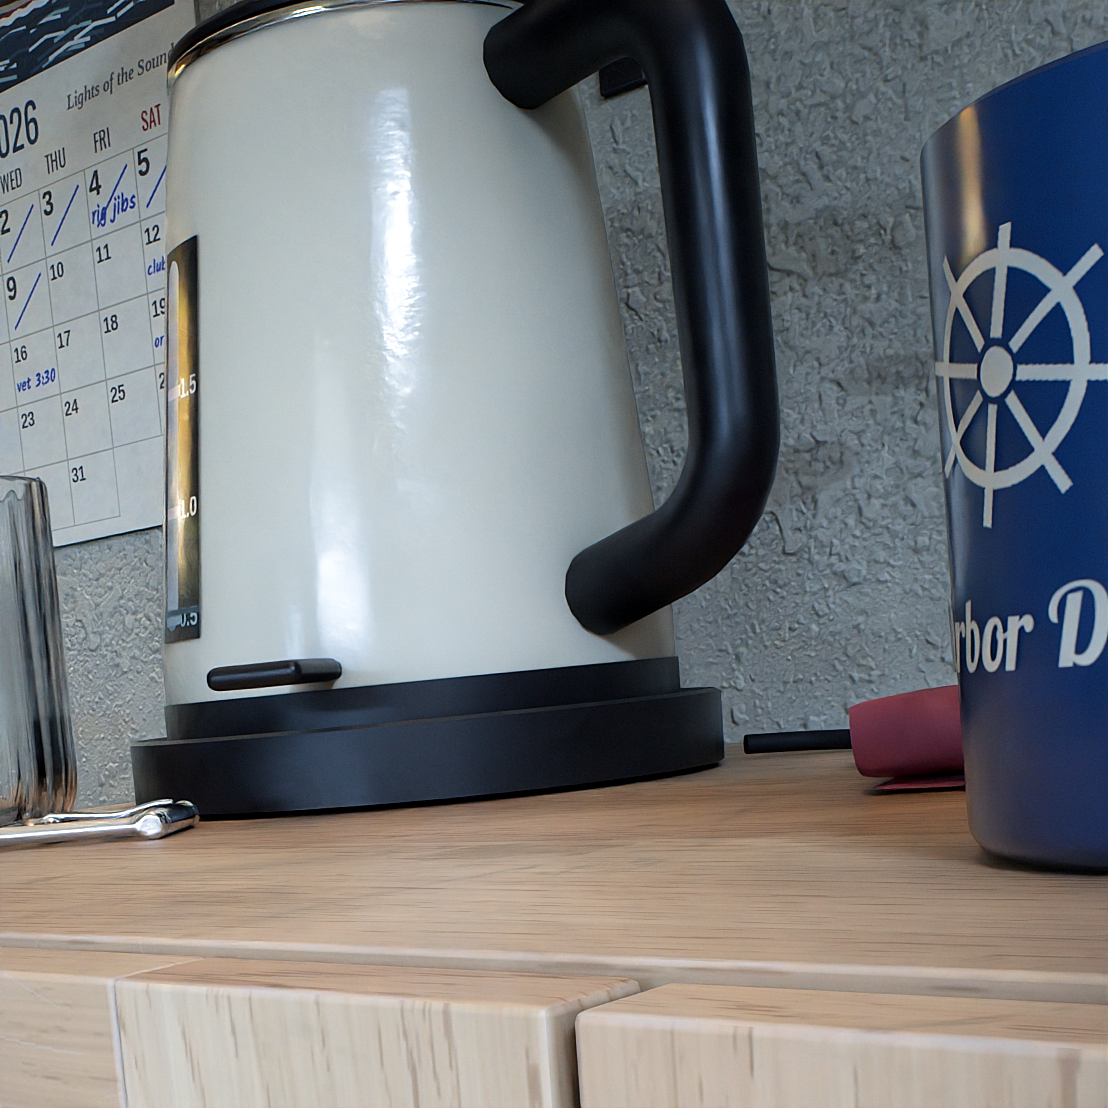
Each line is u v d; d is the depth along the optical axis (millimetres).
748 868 275
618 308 528
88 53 867
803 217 636
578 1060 185
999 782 241
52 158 897
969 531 240
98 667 945
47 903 324
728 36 437
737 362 443
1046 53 571
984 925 200
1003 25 578
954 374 237
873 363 627
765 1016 172
